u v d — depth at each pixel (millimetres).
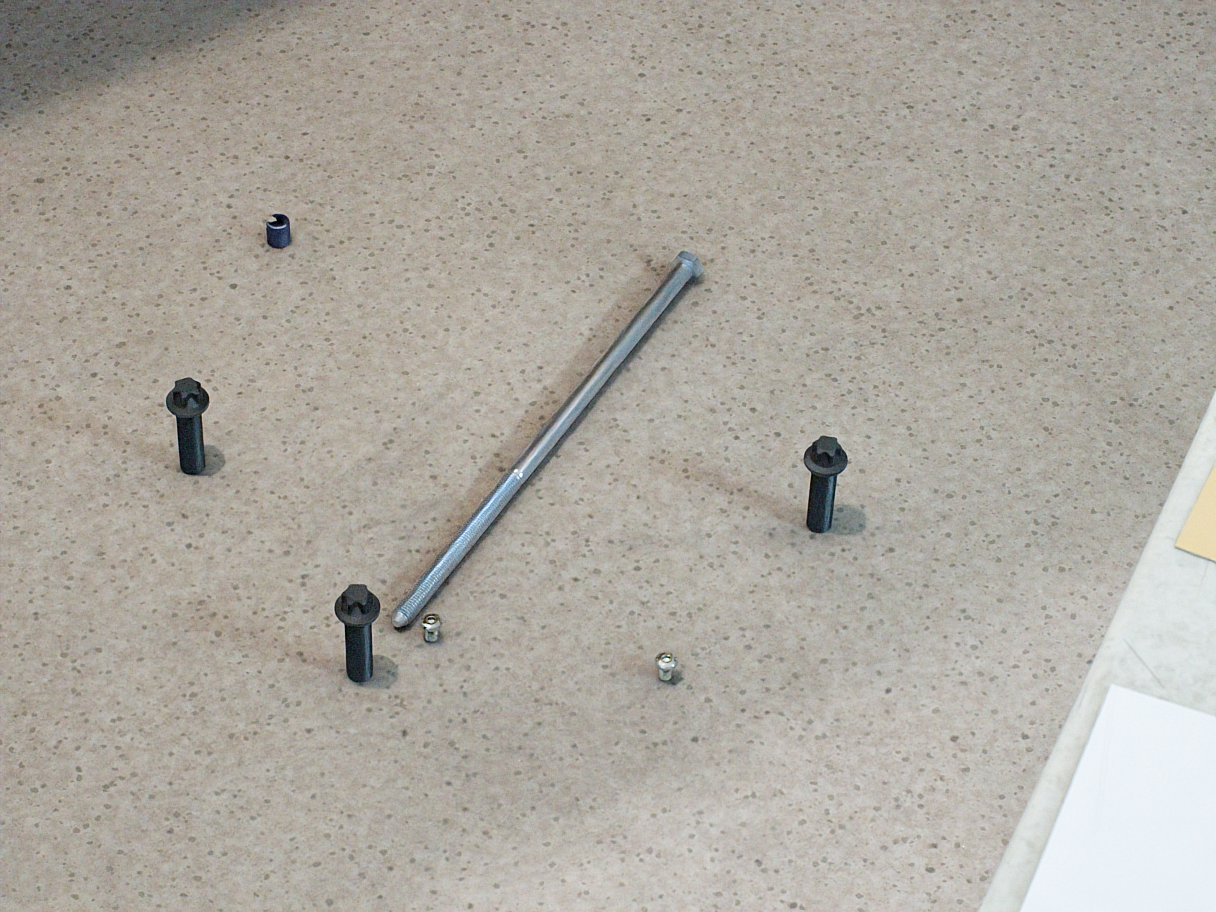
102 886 1968
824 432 2232
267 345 2272
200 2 2514
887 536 2172
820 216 2374
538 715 2065
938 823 2017
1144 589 1172
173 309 2293
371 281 2316
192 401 2145
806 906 1973
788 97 2459
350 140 2413
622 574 2143
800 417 2241
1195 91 2479
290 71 2463
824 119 2443
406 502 2180
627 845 2000
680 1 2529
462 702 2070
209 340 2274
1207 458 1215
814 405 2249
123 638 2096
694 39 2500
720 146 2420
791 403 2249
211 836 1995
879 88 2469
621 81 2465
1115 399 2261
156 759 2032
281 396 2240
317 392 2244
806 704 2076
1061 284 2335
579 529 2168
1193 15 2539
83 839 1990
